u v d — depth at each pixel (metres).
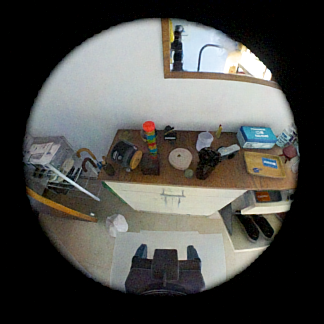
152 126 0.472
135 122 0.748
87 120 0.765
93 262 1.062
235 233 0.707
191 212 1.042
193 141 0.687
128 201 0.929
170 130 0.644
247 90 0.513
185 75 0.487
